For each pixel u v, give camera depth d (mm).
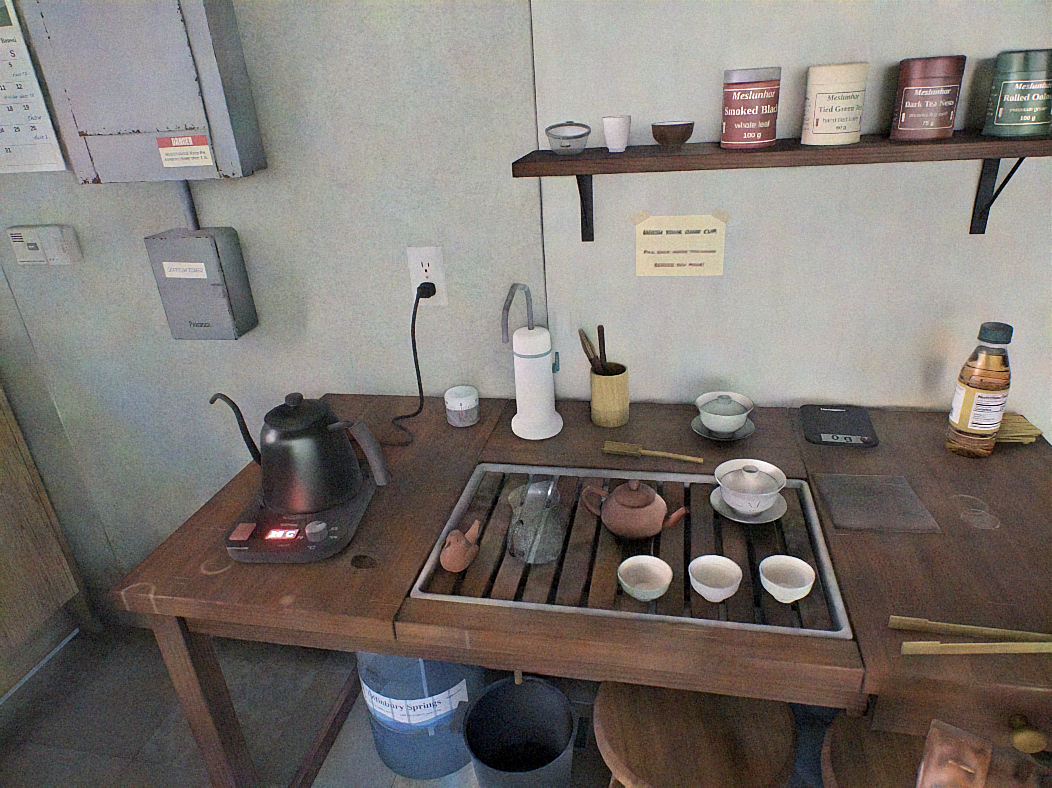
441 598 855
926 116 938
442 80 1170
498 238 1267
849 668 715
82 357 1589
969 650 719
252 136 1250
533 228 1245
